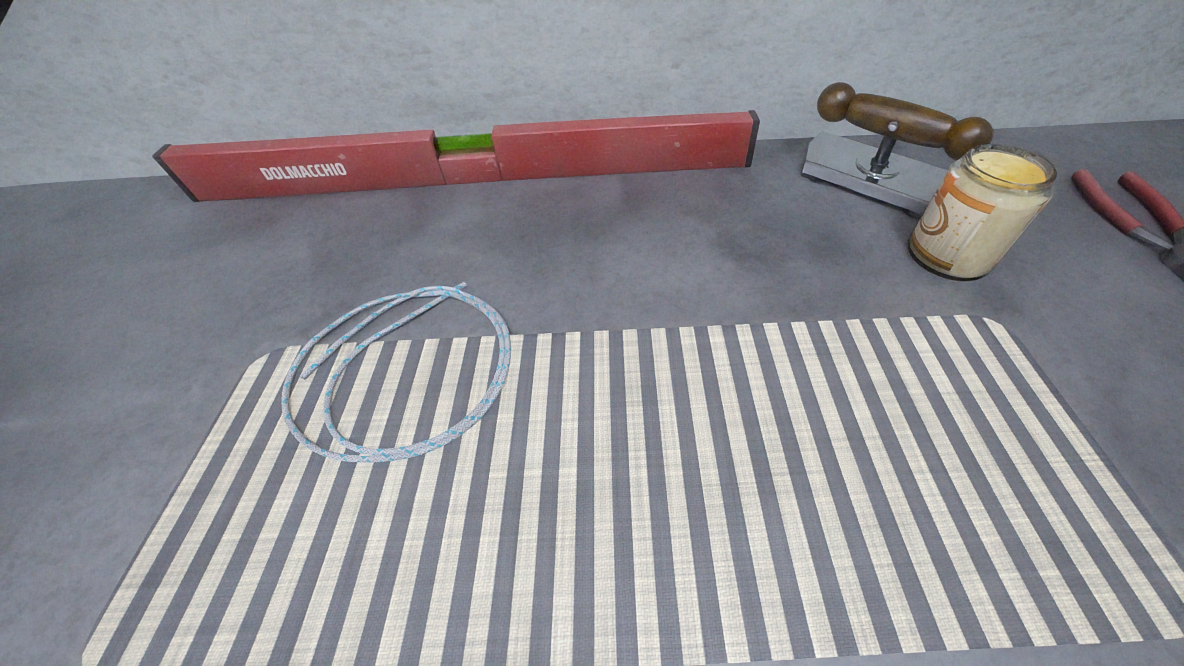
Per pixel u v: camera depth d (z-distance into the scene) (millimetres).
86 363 348
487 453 293
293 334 361
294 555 256
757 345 343
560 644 228
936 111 403
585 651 226
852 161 468
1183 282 380
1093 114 562
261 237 440
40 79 448
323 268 410
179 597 244
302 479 284
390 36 444
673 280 391
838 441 294
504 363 332
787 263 401
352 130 512
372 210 463
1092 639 226
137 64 446
